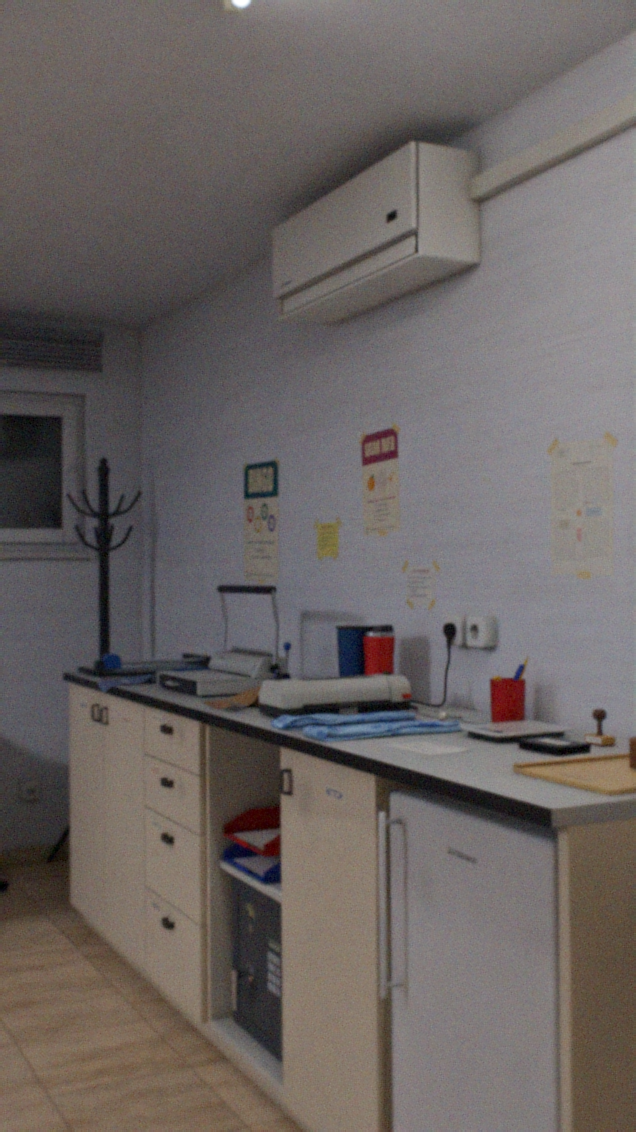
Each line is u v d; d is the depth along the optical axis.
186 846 3.164
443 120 2.928
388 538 3.367
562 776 1.946
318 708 2.799
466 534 3.013
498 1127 1.916
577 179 2.619
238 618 4.349
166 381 5.049
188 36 2.459
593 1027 1.764
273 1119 2.696
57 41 2.477
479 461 2.961
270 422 4.091
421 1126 2.128
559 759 2.084
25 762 5.099
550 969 1.795
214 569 4.560
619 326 2.497
